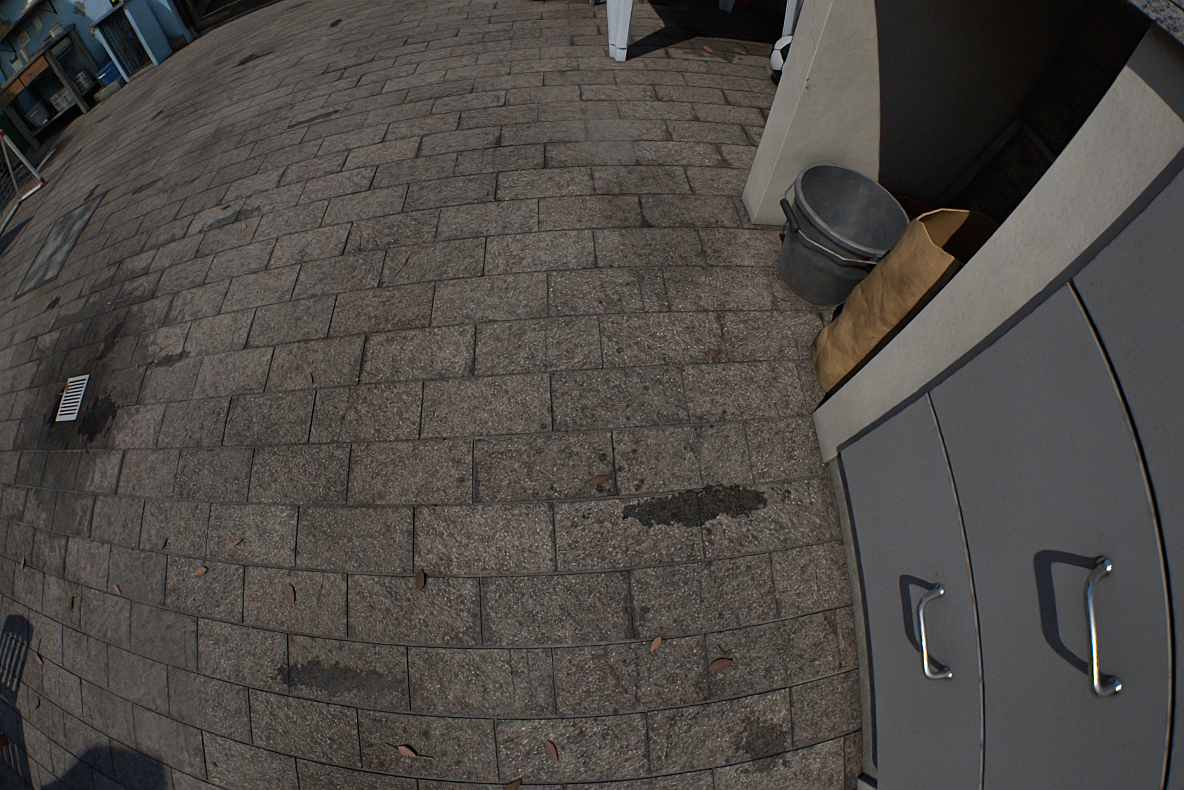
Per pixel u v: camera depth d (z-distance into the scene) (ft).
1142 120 0.435
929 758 1.215
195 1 6.380
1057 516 0.874
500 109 4.015
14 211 4.671
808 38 1.934
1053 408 0.907
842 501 2.391
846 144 2.530
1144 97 0.399
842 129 2.417
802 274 2.851
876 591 1.844
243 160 3.953
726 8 5.472
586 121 3.896
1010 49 1.524
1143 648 0.477
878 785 1.491
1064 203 0.795
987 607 1.123
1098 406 0.739
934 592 1.387
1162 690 0.372
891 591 1.724
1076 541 0.790
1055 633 0.801
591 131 3.821
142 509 2.354
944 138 2.327
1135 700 0.444
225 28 7.126
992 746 0.913
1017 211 0.992
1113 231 0.645
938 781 1.114
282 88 4.697
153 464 2.499
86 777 1.361
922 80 1.943
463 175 3.572
